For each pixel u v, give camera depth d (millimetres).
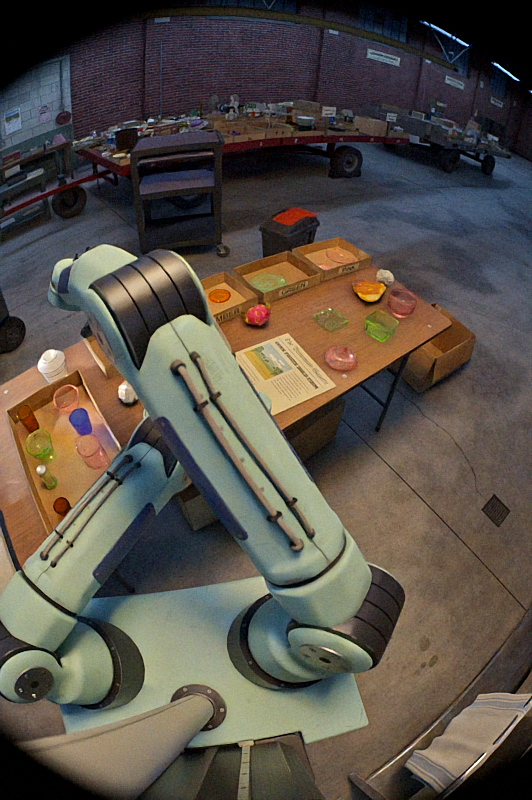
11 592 346
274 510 323
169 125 3034
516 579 1562
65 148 4784
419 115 6371
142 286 298
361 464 1961
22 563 826
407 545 1697
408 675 1303
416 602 1521
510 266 3622
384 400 2231
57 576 377
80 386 1208
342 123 4260
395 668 1328
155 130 3041
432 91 8448
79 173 5051
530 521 1767
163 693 469
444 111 9453
